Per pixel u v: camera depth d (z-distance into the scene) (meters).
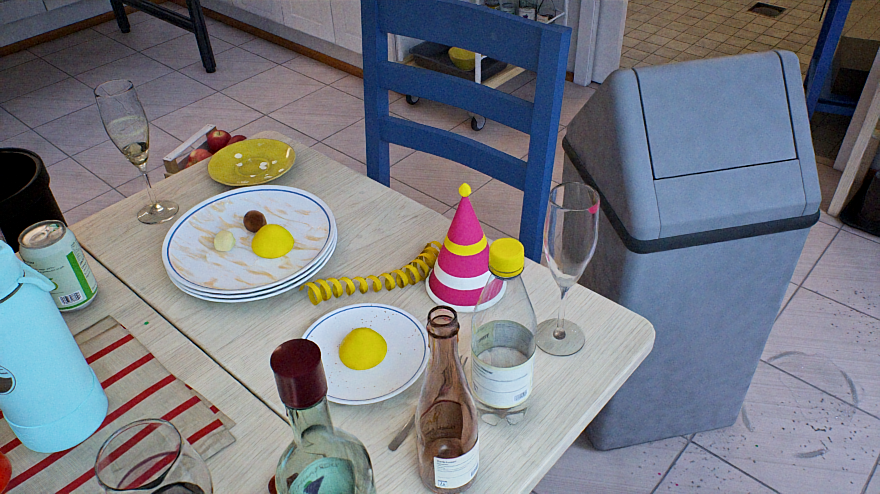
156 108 2.934
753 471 1.529
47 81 3.174
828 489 1.490
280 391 0.455
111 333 0.888
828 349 1.789
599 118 1.242
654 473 1.534
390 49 2.762
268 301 0.929
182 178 1.167
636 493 1.499
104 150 2.685
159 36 3.530
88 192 2.466
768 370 1.744
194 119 2.849
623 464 1.554
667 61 3.102
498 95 1.194
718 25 3.385
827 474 1.517
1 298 0.636
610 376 0.811
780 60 1.204
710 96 1.180
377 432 0.763
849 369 1.737
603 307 0.899
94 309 0.929
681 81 1.175
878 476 1.509
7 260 0.639
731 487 1.502
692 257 1.223
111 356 0.858
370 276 0.932
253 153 1.205
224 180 1.134
